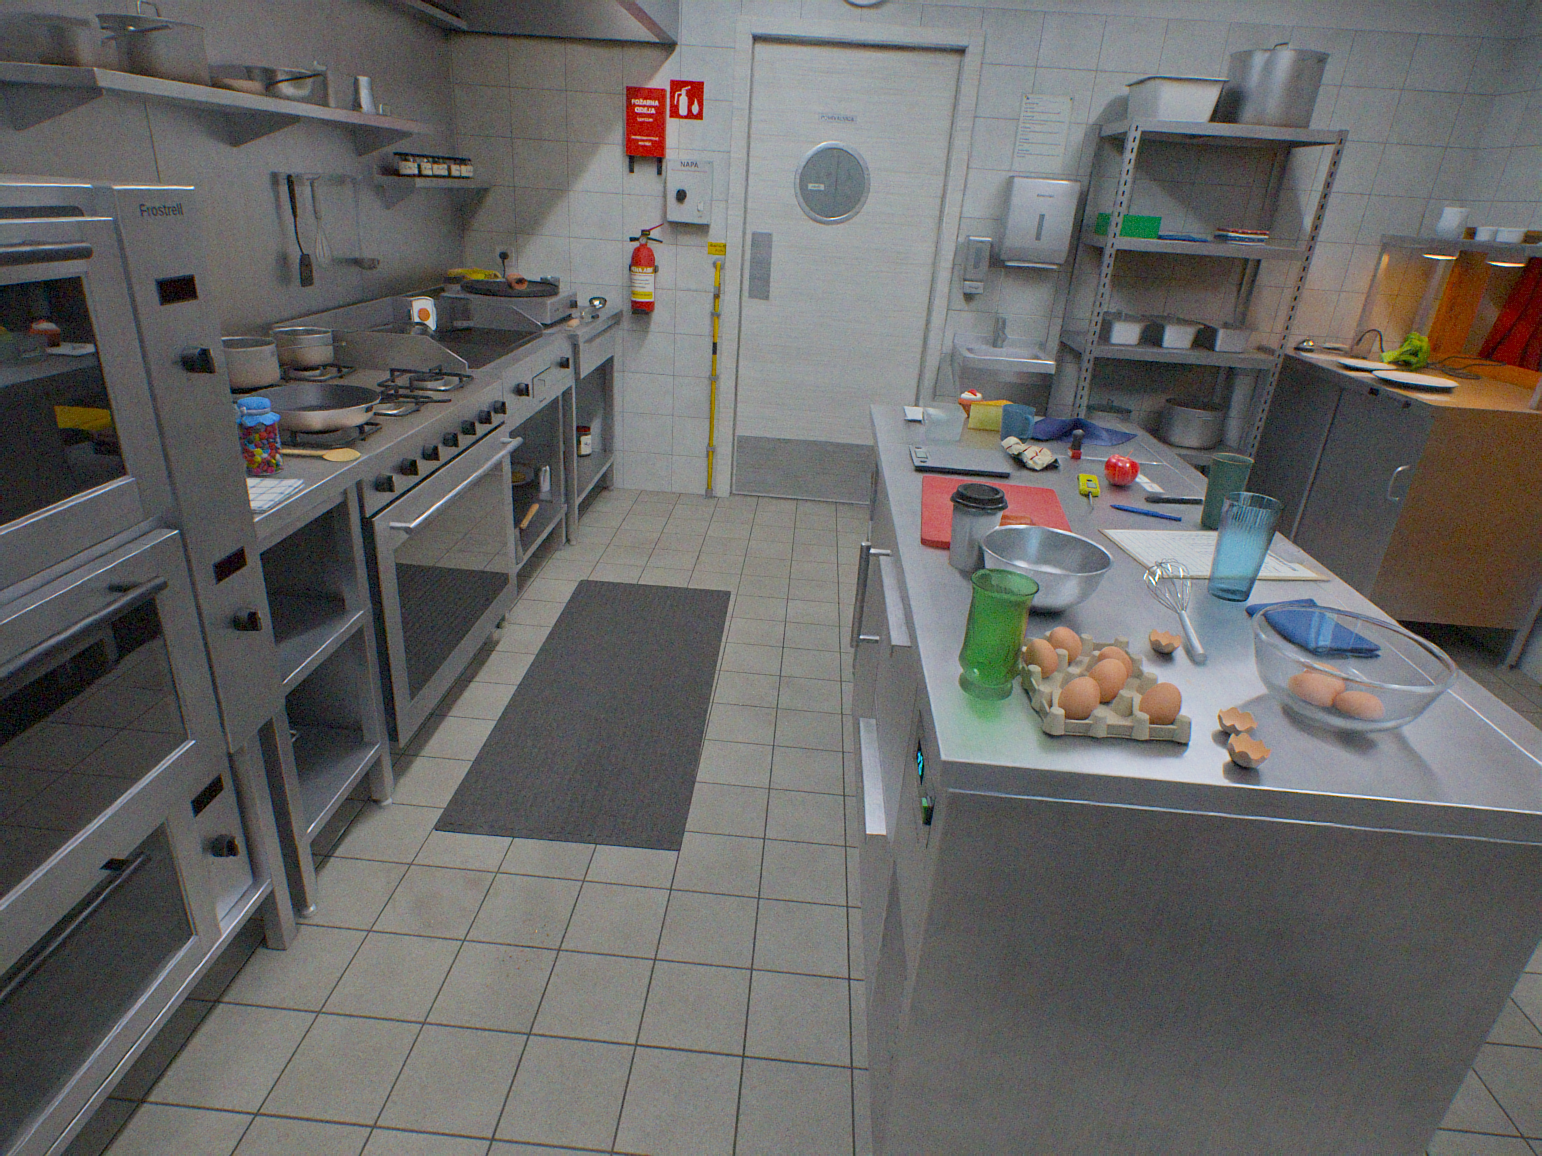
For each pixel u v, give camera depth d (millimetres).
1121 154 3824
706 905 1972
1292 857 1008
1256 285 3993
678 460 4497
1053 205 3800
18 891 1078
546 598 3341
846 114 3870
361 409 1968
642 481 4554
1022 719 1072
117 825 1226
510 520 2875
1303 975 1074
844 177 8485
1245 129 3346
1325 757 1037
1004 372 3866
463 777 2333
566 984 1757
